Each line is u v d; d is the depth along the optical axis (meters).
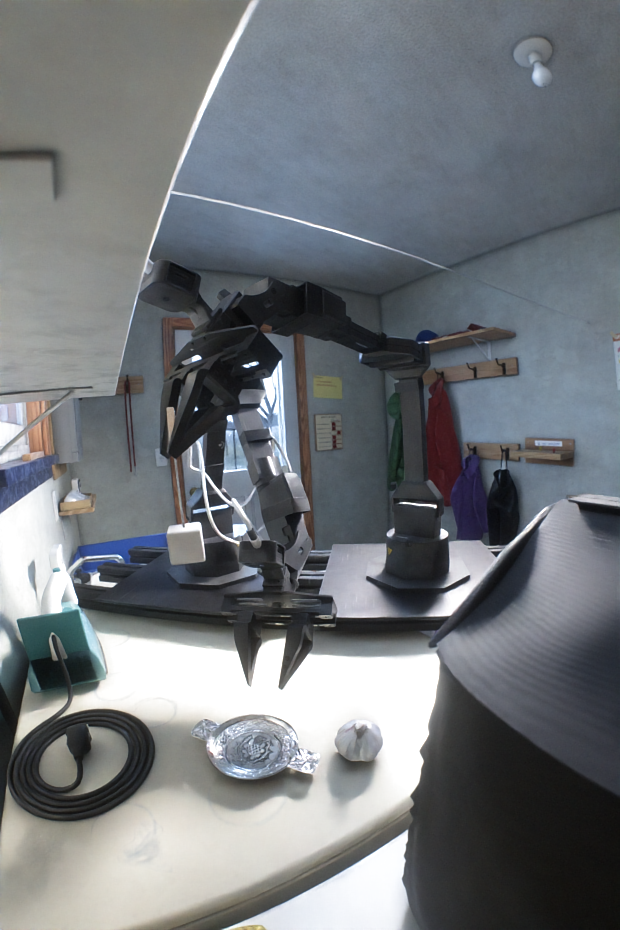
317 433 2.765
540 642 0.129
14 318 0.196
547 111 0.801
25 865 0.181
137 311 2.060
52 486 1.284
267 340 0.308
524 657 0.127
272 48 0.659
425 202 1.512
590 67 0.568
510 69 0.664
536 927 0.069
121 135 0.074
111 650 0.555
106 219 0.116
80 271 0.155
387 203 1.540
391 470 2.874
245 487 2.543
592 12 0.390
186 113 0.071
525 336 1.929
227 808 0.279
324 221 1.720
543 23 0.474
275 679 0.491
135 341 2.080
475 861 0.102
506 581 0.176
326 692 0.458
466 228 1.739
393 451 2.823
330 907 0.181
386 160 1.205
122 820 0.252
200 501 0.746
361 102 0.887
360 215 1.661
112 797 0.273
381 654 0.537
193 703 0.438
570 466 1.807
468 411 2.383
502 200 1.418
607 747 0.079
